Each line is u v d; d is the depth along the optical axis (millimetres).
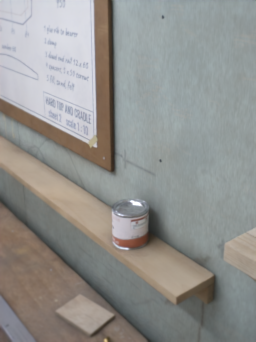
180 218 948
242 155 777
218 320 915
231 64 757
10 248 1486
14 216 1700
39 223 1584
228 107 781
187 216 928
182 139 893
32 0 1256
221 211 846
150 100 950
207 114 825
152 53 915
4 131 1681
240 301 853
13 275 1345
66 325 1150
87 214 1117
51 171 1379
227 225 840
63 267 1393
